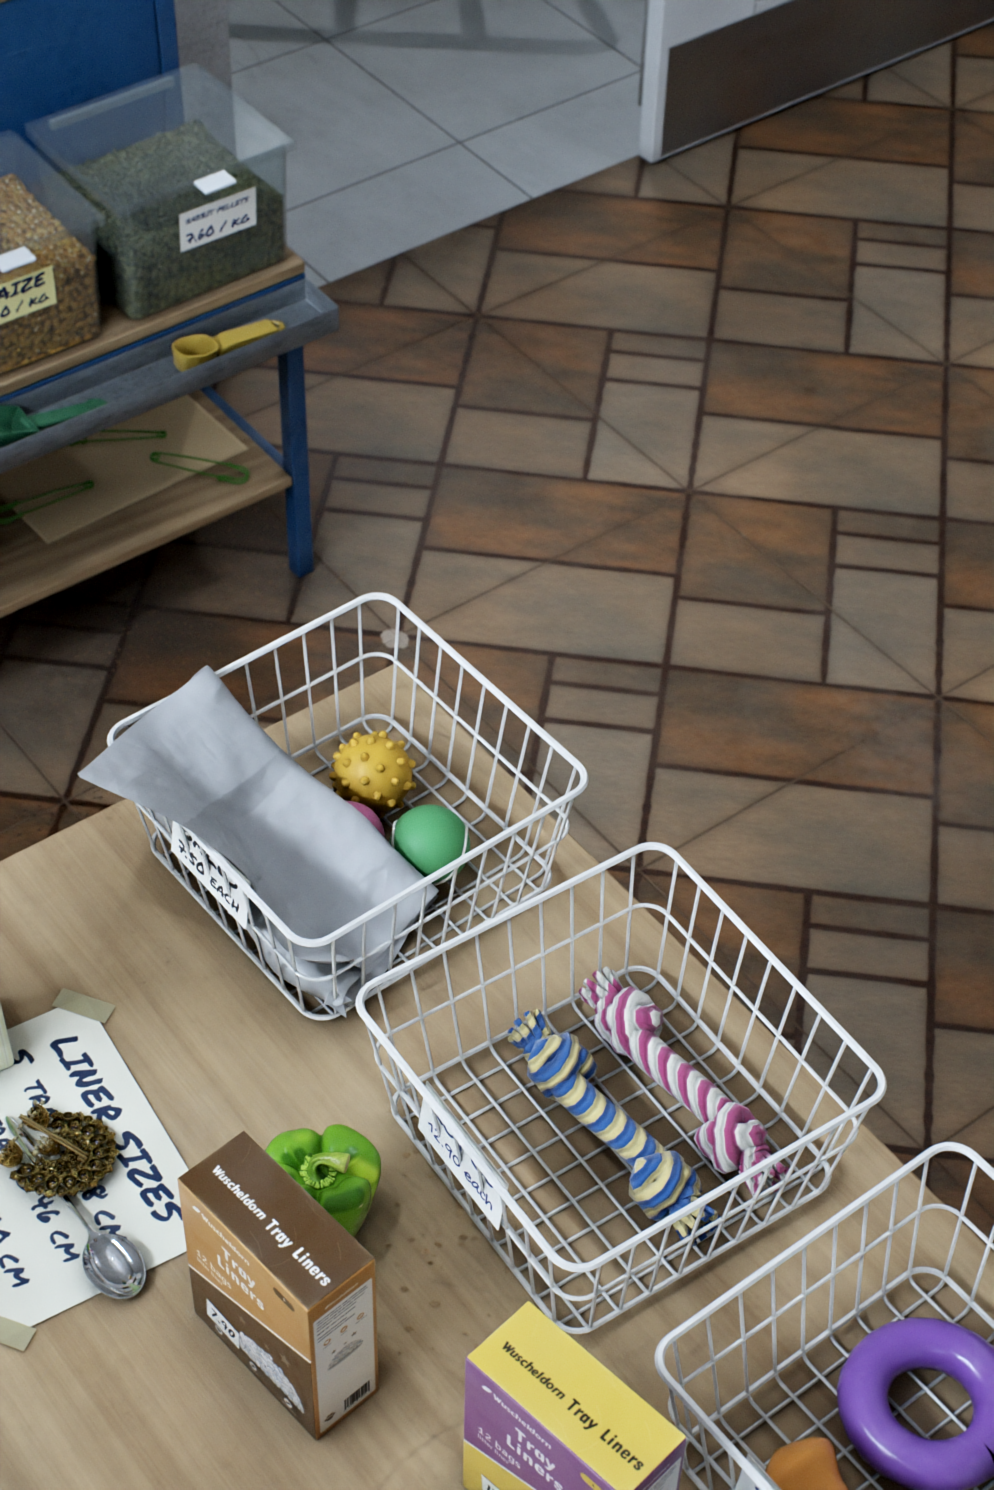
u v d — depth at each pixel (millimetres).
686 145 4053
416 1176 1749
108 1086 1795
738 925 1751
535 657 3234
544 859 1960
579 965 1886
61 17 2862
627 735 3138
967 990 2863
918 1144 2712
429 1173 1751
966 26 4327
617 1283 1611
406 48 4283
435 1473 1592
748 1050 1833
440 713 2070
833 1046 2803
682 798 3064
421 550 3375
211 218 2833
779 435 3566
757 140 4105
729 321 3754
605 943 1901
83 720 3135
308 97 4167
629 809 3049
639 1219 1728
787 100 4144
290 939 1734
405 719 2064
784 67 4087
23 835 2998
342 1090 1800
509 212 3943
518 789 2012
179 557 3354
